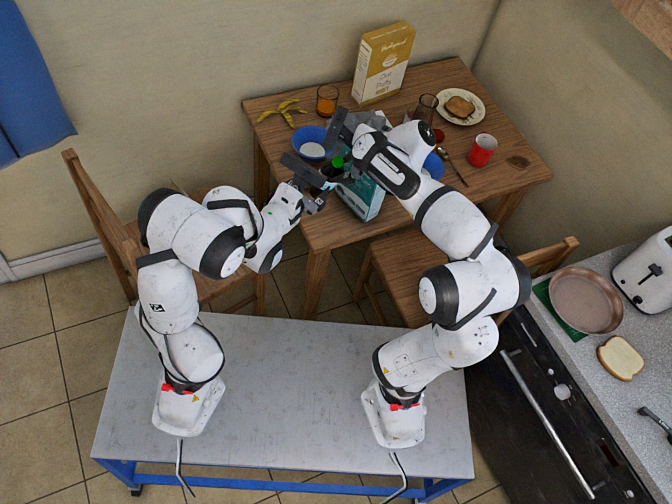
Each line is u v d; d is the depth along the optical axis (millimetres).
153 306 1009
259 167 2144
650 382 1340
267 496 1926
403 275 1964
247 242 1125
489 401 1846
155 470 1926
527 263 1570
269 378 1547
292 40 1837
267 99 1952
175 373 1298
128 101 1764
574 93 1893
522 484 1804
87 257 2315
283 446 1451
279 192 1336
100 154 1898
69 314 2198
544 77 1998
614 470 1356
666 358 1383
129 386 1486
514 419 1732
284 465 1426
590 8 1735
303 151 1818
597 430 1373
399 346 1210
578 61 1838
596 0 1707
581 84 1854
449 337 1031
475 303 957
